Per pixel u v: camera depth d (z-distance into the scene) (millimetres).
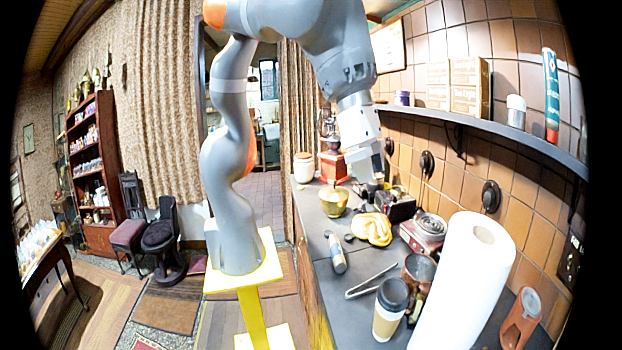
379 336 282
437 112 435
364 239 581
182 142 1719
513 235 237
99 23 1011
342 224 683
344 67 227
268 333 1177
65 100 1014
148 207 1745
